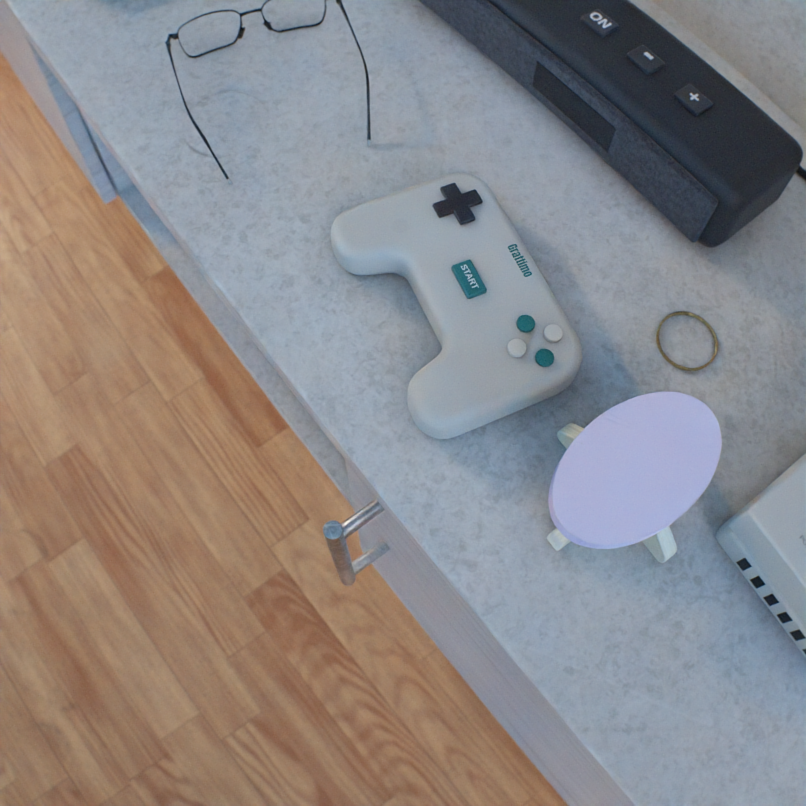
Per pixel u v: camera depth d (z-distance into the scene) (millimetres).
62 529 892
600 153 511
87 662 837
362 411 458
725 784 382
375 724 821
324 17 565
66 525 894
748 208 458
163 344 980
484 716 825
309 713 824
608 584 423
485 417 438
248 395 957
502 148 529
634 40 489
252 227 503
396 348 473
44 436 934
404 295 486
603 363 471
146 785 789
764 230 509
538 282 461
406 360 470
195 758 802
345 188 515
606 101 478
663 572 426
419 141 530
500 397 435
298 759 805
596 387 466
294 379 465
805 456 410
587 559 428
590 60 481
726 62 567
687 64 483
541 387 440
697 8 578
